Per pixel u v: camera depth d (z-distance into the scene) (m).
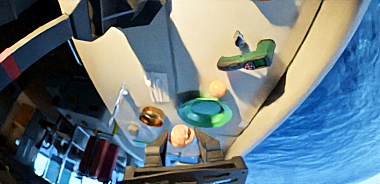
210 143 0.198
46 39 0.169
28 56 0.151
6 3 0.287
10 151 2.987
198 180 0.161
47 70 2.112
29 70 2.178
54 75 2.034
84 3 0.192
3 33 1.381
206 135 0.232
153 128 0.913
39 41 0.159
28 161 3.346
